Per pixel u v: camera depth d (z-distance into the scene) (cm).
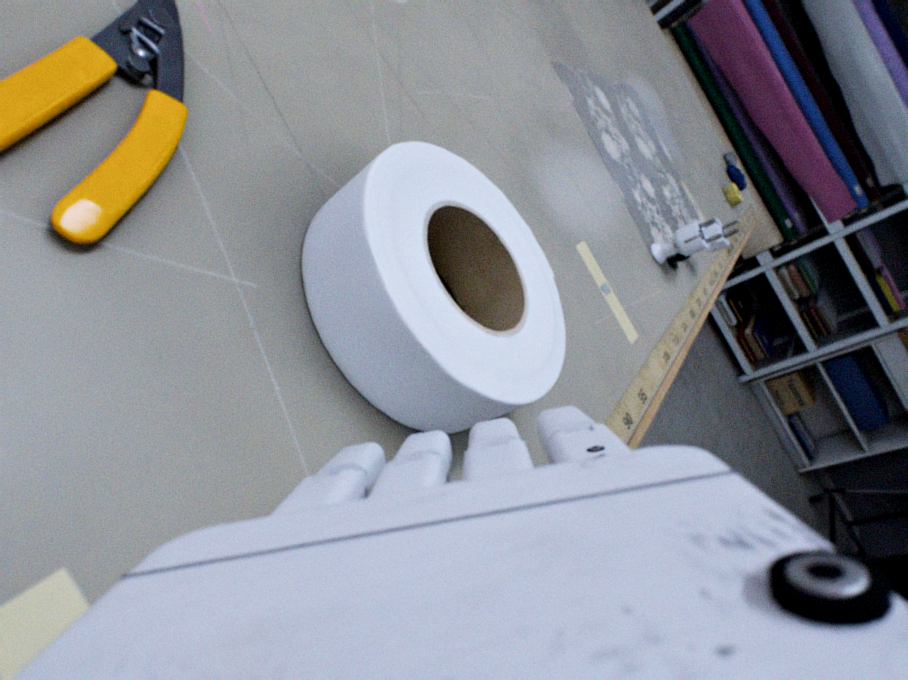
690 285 79.2
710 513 6.5
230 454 24.1
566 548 6.3
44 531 18.8
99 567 19.5
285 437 26.3
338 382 29.6
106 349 22.3
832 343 357.9
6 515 18.3
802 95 328.7
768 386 400.6
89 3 27.7
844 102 358.6
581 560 6.0
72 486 19.8
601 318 55.0
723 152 139.1
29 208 22.3
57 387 20.6
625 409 51.2
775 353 424.9
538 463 39.1
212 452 23.6
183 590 7.1
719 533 6.0
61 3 26.7
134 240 24.8
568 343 48.5
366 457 16.2
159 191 26.5
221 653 5.6
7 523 18.2
